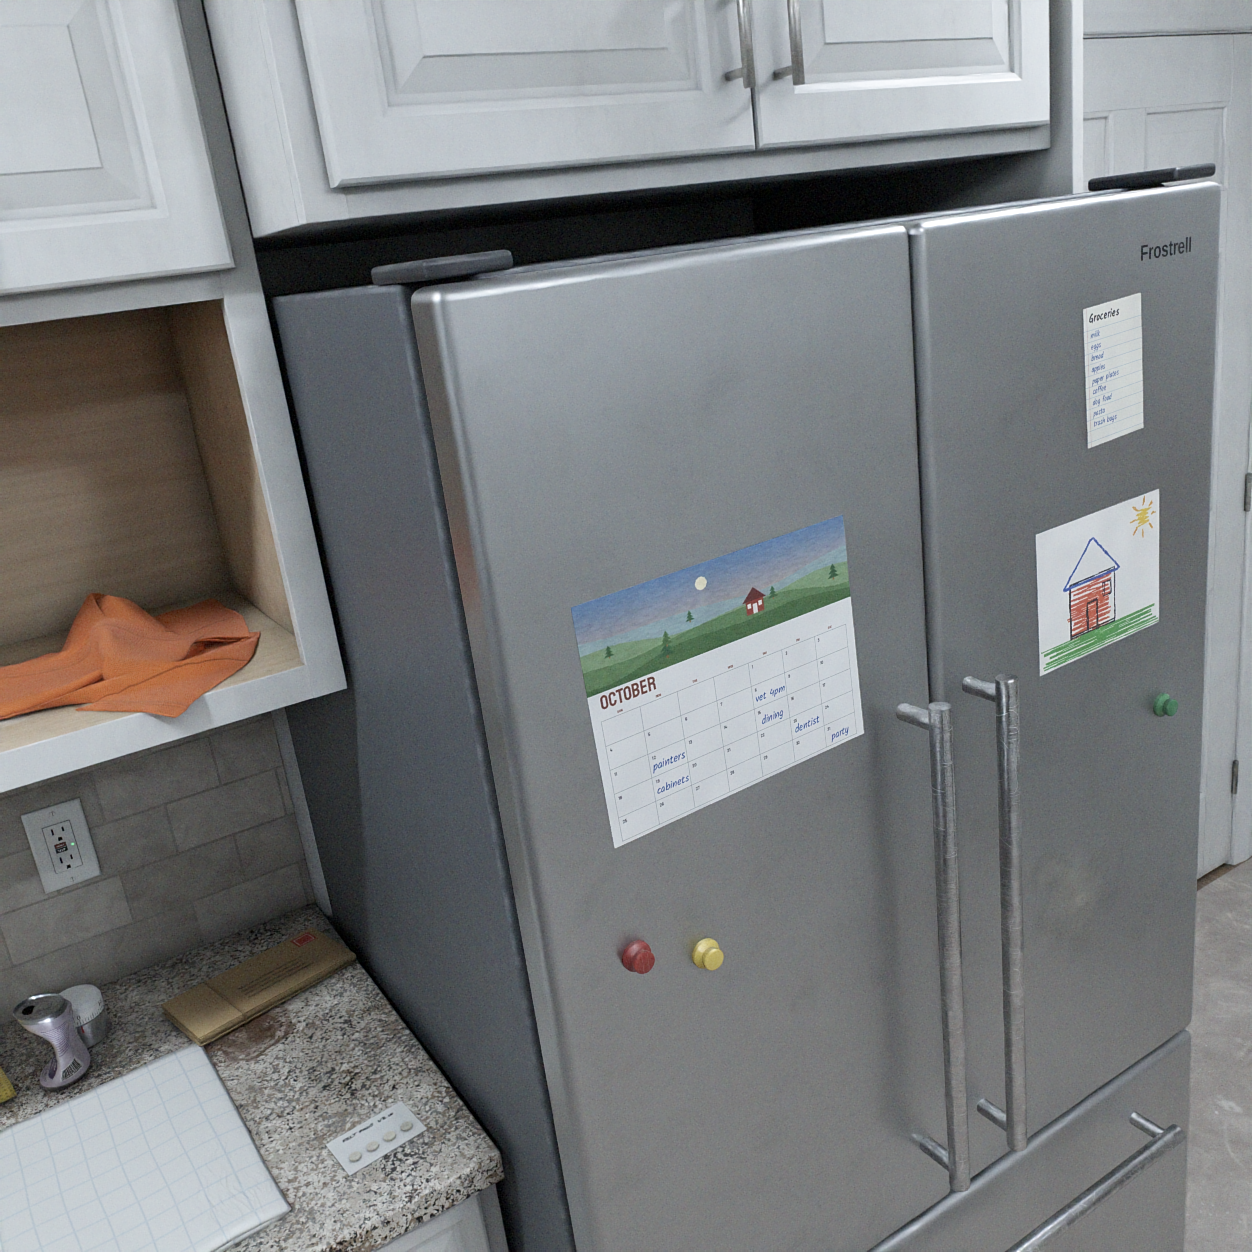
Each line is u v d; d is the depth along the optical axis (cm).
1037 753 123.9
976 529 111.6
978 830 121.2
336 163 93.2
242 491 133.8
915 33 121.5
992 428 110.0
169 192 102.4
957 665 114.2
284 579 118.0
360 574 110.6
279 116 93.3
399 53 94.6
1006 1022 122.5
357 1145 121.7
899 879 116.1
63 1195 118.7
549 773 91.2
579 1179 102.8
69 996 144.1
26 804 147.0
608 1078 100.9
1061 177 138.3
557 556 87.6
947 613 111.9
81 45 96.9
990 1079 131.5
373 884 140.9
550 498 86.2
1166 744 136.7
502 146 100.1
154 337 143.9
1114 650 127.4
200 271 105.4
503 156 100.4
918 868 117.3
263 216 104.2
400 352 86.4
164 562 149.9
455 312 79.4
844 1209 122.1
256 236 107.9
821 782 107.4
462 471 82.7
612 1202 104.1
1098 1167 148.1
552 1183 110.1
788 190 176.9
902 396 103.0
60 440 140.6
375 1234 112.2
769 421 95.7
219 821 160.7
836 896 111.7
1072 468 117.4
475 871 104.6
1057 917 132.0
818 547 101.2
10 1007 151.0
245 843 163.4
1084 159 226.9
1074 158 136.6
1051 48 135.0
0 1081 137.6
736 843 103.3
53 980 153.2
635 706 94.2
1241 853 311.2
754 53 111.7
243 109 100.9
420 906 124.6
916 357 104.1
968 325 105.5
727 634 97.8
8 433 137.5
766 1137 113.3
